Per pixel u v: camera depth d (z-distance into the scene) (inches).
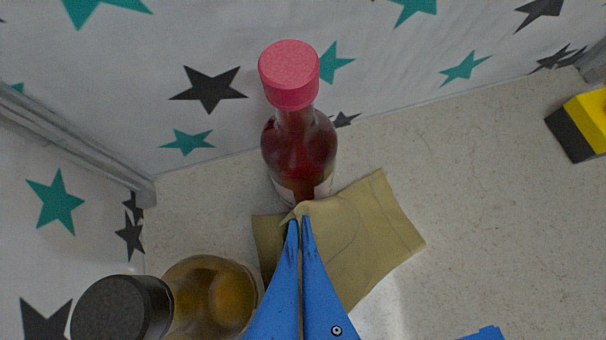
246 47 9.13
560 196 13.99
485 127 15.41
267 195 14.73
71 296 9.16
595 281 12.67
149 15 7.38
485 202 14.07
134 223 13.72
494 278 12.91
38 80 8.22
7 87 8.01
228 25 8.25
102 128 10.76
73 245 9.79
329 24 9.19
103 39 7.63
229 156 15.43
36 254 8.38
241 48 9.12
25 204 8.47
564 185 14.16
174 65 9.02
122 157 12.77
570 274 12.81
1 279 7.27
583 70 15.99
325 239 8.02
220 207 14.64
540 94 15.92
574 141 14.08
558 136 14.81
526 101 15.81
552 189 14.12
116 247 11.96
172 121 11.48
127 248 12.66
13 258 7.70
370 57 11.18
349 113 14.70
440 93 15.37
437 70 13.28
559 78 16.20
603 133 12.76
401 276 13.13
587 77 15.92
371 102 14.30
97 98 9.39
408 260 13.34
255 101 11.75
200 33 8.24
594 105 13.20
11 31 6.84
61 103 9.18
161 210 14.74
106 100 9.57
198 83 9.99
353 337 3.59
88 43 7.62
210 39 8.51
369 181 14.05
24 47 7.26
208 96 10.72
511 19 11.38
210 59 9.18
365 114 15.25
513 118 15.51
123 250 12.35
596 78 15.51
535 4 10.96
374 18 9.46
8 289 7.36
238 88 10.77
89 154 10.69
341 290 11.46
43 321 8.04
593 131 13.11
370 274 12.24
